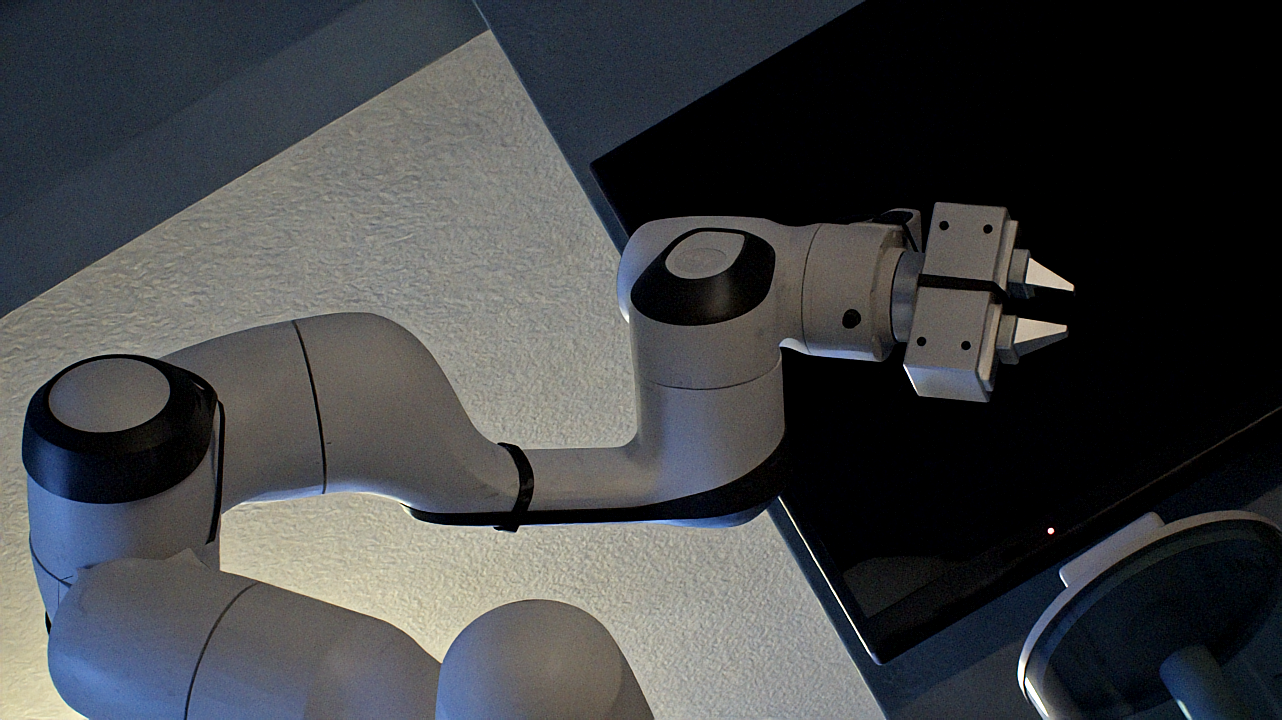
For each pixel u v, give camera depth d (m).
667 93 2.492
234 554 3.626
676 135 2.326
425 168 3.263
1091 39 2.240
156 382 1.625
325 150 3.179
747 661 4.307
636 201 2.305
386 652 1.543
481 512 1.806
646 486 1.835
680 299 1.790
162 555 1.634
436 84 3.175
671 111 2.481
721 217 1.908
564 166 3.355
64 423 1.601
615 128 2.491
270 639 1.533
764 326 1.805
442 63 3.155
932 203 2.209
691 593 4.113
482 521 1.809
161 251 3.188
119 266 3.178
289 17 2.692
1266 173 2.124
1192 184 2.140
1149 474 2.027
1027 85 2.237
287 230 3.245
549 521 1.824
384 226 3.305
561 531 3.875
